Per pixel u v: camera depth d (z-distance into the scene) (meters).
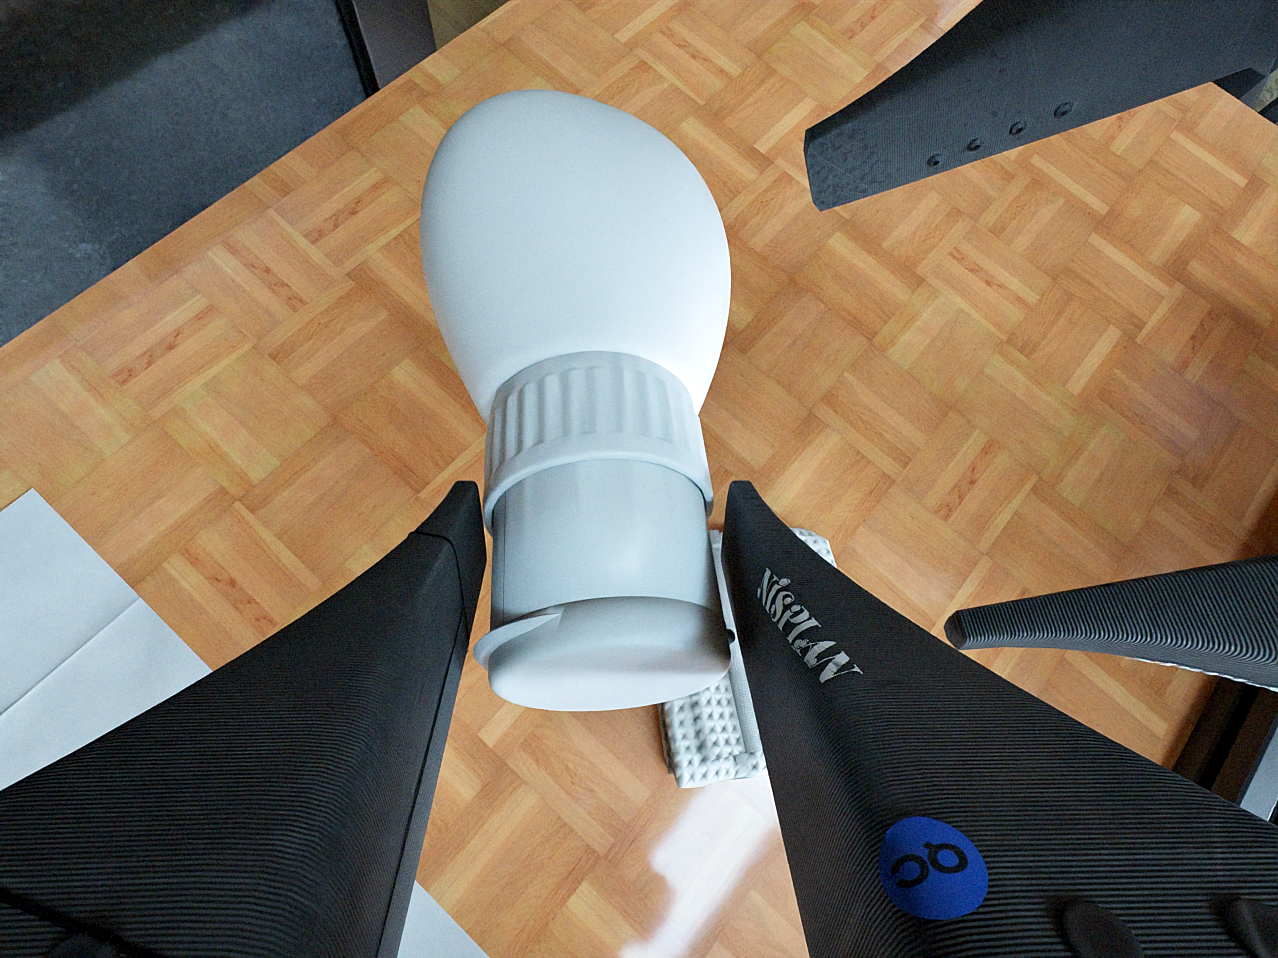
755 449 0.370
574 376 0.099
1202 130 0.479
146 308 0.356
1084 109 0.107
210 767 0.052
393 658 0.065
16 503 0.320
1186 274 0.439
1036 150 0.457
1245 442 0.405
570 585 0.082
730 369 0.383
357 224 0.385
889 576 0.356
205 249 0.370
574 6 0.451
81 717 0.297
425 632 0.073
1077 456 0.390
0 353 0.341
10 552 0.313
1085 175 0.455
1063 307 0.421
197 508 0.328
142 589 0.315
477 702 0.316
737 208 0.417
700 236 0.126
